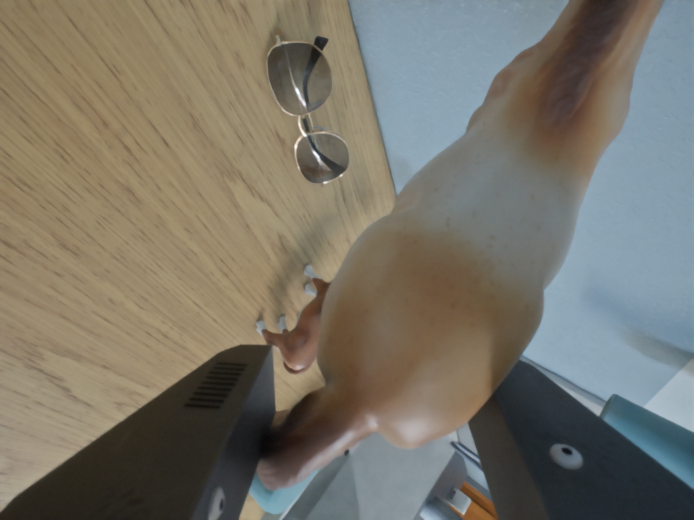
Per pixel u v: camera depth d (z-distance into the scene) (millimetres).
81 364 293
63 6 208
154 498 74
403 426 96
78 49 220
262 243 380
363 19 353
